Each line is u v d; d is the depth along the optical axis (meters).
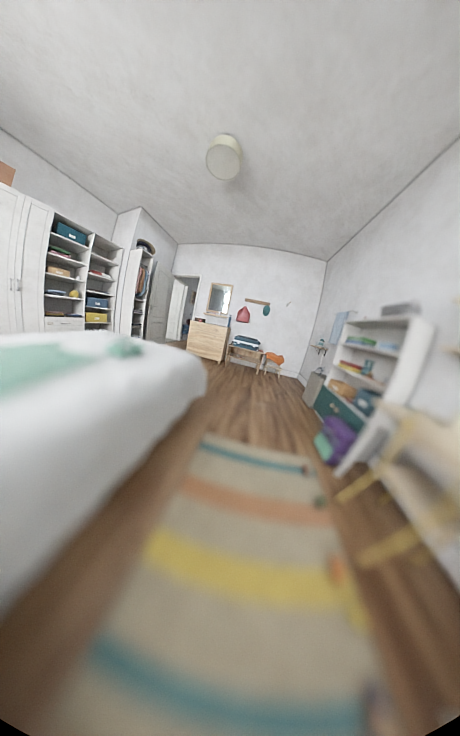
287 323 2.822
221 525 0.389
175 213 1.821
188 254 2.962
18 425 0.137
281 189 1.102
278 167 0.832
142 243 1.782
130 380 0.481
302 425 1.256
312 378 1.759
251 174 0.986
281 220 1.648
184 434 0.907
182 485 0.541
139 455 0.473
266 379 2.538
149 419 0.534
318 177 0.804
